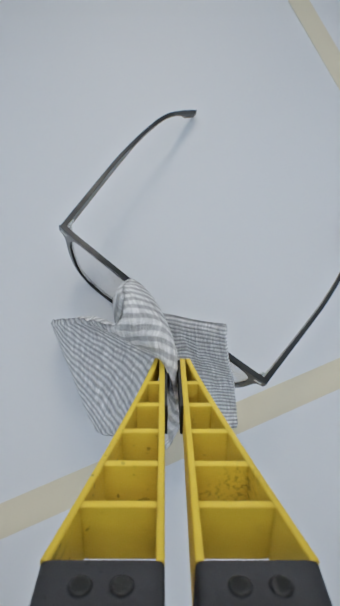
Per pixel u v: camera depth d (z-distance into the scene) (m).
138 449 0.142
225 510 0.111
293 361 0.300
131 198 0.319
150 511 0.111
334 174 0.341
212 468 0.126
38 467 0.268
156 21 0.361
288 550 0.106
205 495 0.130
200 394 0.168
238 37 0.365
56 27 0.351
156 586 0.091
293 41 0.370
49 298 0.295
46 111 0.331
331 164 0.343
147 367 0.204
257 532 0.114
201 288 0.307
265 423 0.288
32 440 0.272
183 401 0.158
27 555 0.256
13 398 0.277
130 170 0.325
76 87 0.338
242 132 0.342
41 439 0.272
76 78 0.340
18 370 0.281
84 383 0.252
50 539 0.259
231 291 0.309
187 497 0.127
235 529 0.114
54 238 0.306
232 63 0.358
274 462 0.282
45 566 0.095
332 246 0.325
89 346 0.233
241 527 0.114
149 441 0.141
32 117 0.328
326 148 0.346
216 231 0.319
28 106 0.330
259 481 0.120
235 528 0.114
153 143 0.332
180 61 0.354
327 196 0.335
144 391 0.165
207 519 0.112
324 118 0.353
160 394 0.162
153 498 0.130
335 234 0.328
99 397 0.244
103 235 0.310
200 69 0.354
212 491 0.129
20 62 0.339
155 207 0.319
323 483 0.282
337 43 0.374
